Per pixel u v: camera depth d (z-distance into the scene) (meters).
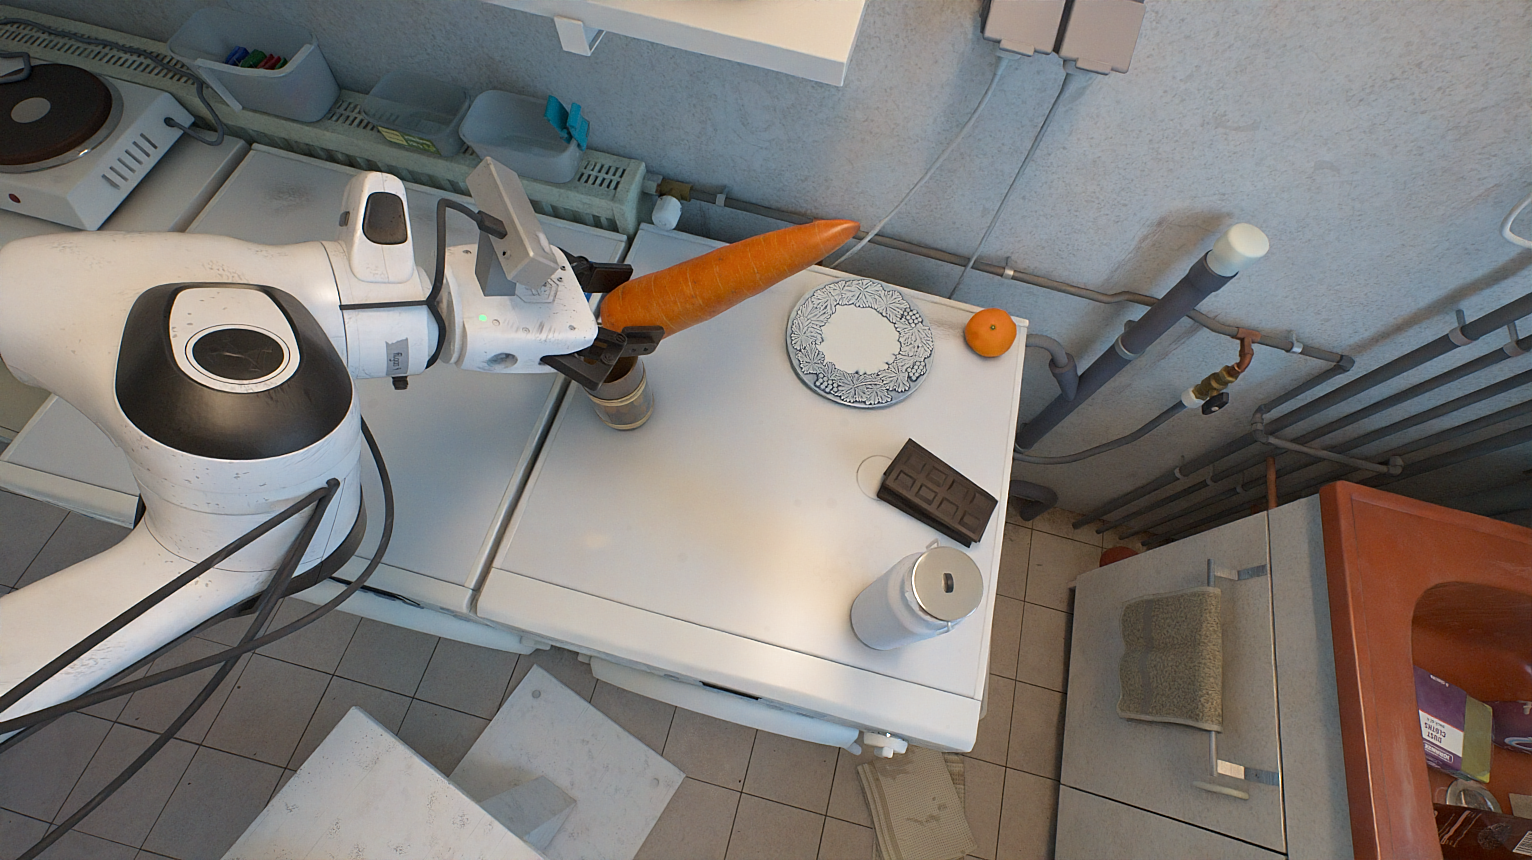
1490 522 0.832
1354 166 0.649
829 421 0.807
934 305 0.886
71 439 0.736
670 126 0.834
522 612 0.696
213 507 0.297
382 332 0.376
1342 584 0.793
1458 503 0.990
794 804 1.388
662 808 1.356
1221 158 0.677
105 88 0.838
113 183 0.834
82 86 0.832
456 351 0.422
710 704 0.821
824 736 0.875
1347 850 0.722
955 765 1.427
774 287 0.879
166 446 0.269
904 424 0.813
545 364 0.477
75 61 0.881
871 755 1.435
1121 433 1.257
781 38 0.385
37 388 1.325
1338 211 0.699
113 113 0.832
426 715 1.406
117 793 1.317
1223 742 0.939
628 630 0.696
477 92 0.863
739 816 1.372
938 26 0.627
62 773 1.324
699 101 0.785
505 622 0.701
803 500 0.766
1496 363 0.843
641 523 0.742
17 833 1.281
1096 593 1.425
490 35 0.773
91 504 0.712
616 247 0.887
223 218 0.864
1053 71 0.639
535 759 1.376
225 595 0.338
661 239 0.898
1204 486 1.273
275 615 1.464
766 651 0.697
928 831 1.358
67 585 0.302
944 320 0.877
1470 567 0.811
